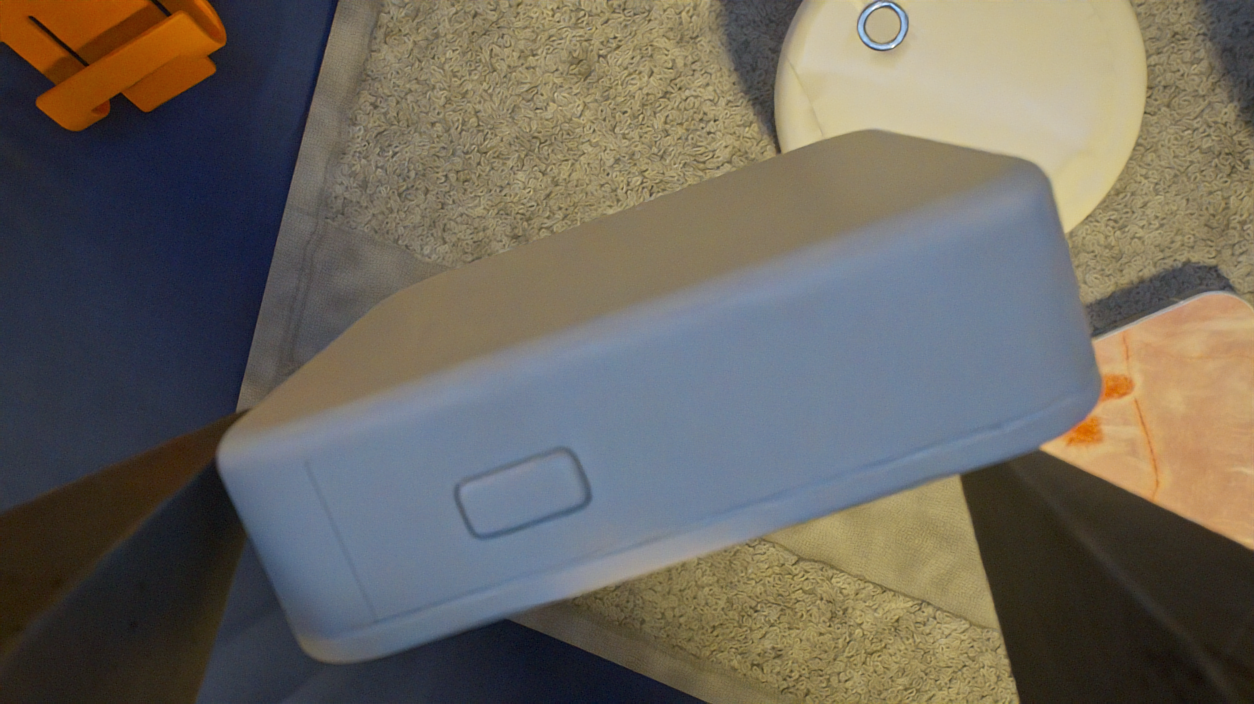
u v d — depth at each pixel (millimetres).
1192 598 84
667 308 97
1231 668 75
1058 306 98
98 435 320
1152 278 261
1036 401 98
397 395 100
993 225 94
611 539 101
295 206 295
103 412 319
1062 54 227
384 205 291
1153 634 82
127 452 320
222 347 309
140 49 270
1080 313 101
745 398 98
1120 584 87
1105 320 264
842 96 235
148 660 96
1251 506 257
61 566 86
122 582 91
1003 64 228
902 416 98
